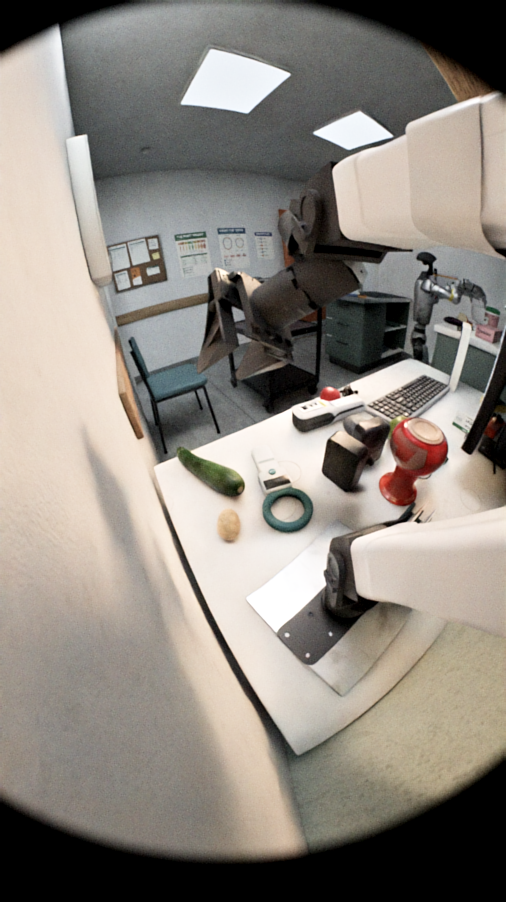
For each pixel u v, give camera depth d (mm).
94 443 170
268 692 165
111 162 1176
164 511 487
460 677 60
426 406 528
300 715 131
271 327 239
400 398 575
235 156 1515
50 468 83
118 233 1903
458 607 52
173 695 63
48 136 104
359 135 822
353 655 173
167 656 90
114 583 92
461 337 490
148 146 1088
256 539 359
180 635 134
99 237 463
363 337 2034
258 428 597
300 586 270
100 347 404
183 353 3044
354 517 353
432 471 267
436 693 66
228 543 360
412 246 87
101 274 526
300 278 186
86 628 51
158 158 1345
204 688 98
